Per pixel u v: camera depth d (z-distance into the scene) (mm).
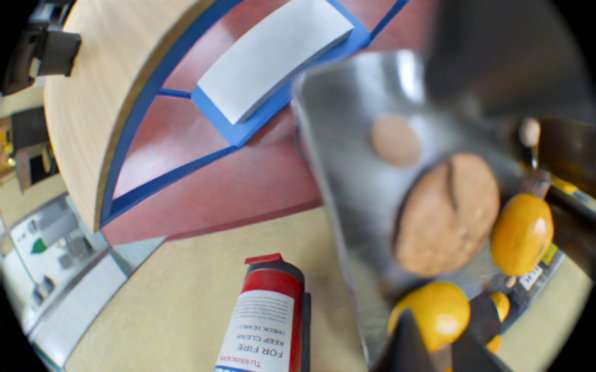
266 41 543
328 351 261
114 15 54
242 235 886
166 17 66
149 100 116
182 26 77
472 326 93
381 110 71
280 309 264
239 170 978
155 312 429
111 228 1274
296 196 1013
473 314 106
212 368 238
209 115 739
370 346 152
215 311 436
